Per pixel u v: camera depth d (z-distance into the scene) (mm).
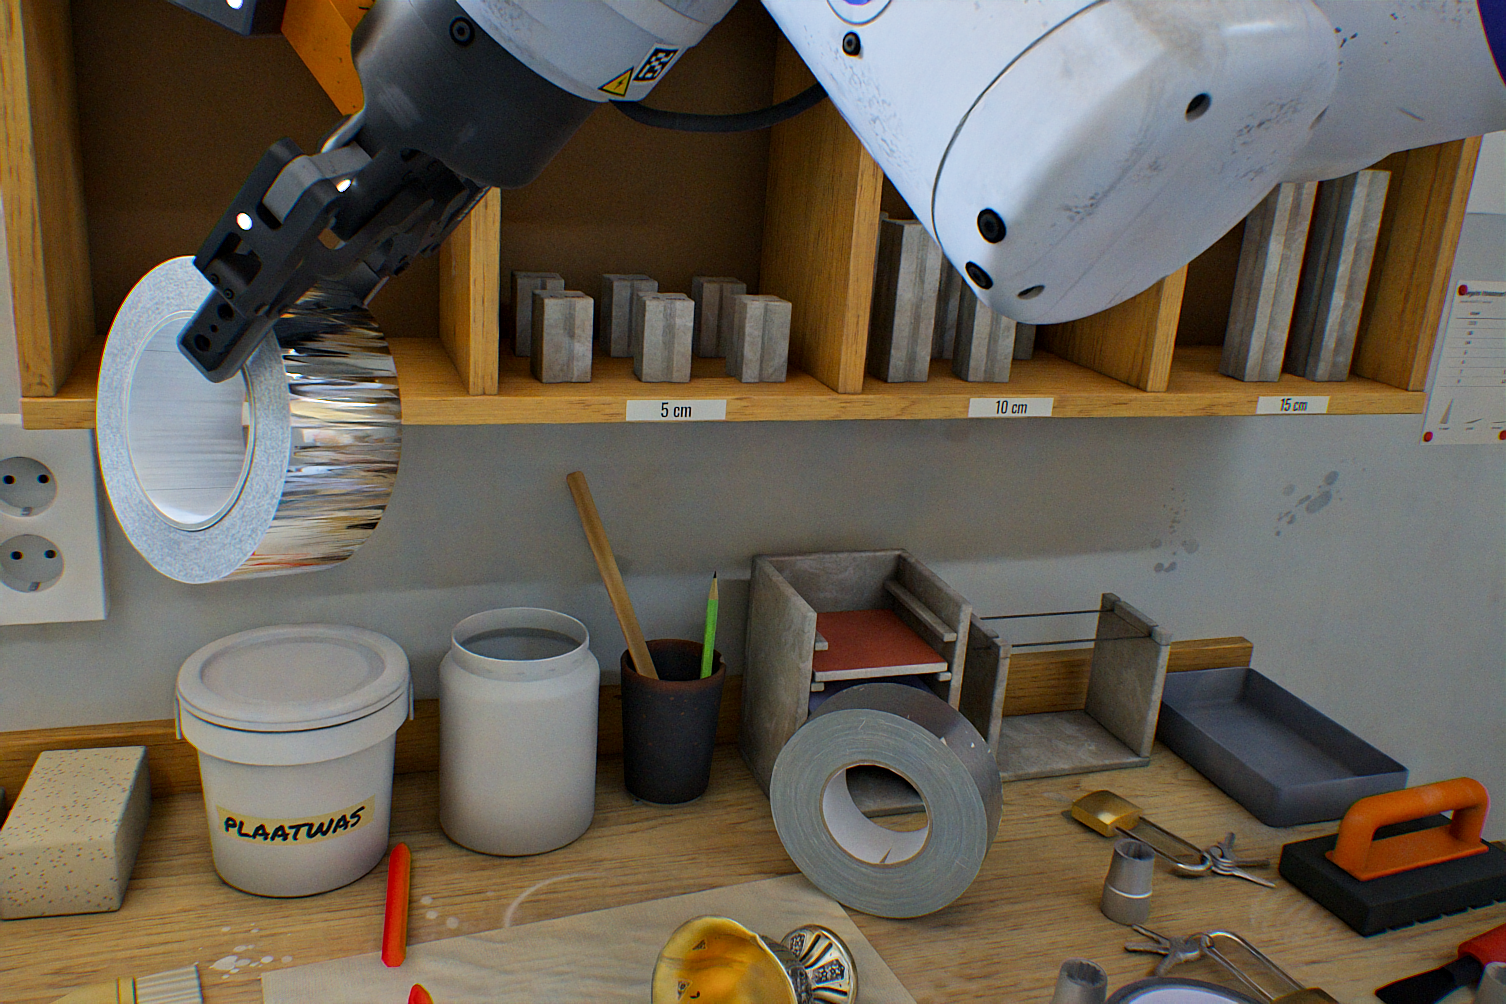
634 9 391
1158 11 274
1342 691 1253
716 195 904
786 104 426
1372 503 1191
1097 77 275
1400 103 380
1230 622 1181
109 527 851
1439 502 1217
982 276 311
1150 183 294
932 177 309
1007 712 1109
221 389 545
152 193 794
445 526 922
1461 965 795
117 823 778
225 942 759
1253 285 922
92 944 749
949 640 913
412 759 950
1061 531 1091
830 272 808
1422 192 929
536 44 394
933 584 947
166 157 790
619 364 838
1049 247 297
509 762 838
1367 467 1176
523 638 924
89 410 668
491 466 919
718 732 1025
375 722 785
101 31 759
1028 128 283
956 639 916
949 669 927
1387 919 848
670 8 396
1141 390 880
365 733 780
